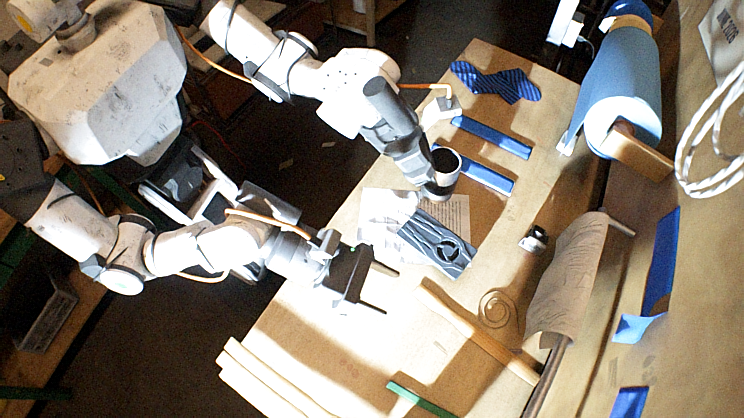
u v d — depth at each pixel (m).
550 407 0.388
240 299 1.327
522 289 0.637
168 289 1.493
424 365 0.570
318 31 2.192
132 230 0.479
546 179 0.764
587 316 0.445
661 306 0.279
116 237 0.453
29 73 0.297
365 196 0.734
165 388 1.255
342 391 0.545
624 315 0.282
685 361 0.203
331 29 2.325
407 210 0.719
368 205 0.724
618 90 0.397
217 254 0.435
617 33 0.493
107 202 1.462
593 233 0.415
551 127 0.845
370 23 2.175
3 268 0.726
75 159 0.370
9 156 0.269
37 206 0.320
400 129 0.459
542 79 0.942
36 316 1.129
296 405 0.529
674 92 0.442
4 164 0.264
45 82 0.296
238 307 1.310
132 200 1.224
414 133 0.514
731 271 0.196
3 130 0.258
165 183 0.623
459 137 0.818
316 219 1.700
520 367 0.560
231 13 0.507
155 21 0.392
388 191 0.741
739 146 0.236
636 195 0.468
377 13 2.361
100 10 0.363
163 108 0.494
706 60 0.350
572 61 2.188
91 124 0.348
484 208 0.724
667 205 0.355
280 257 0.458
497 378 0.555
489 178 0.757
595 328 0.400
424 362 0.572
